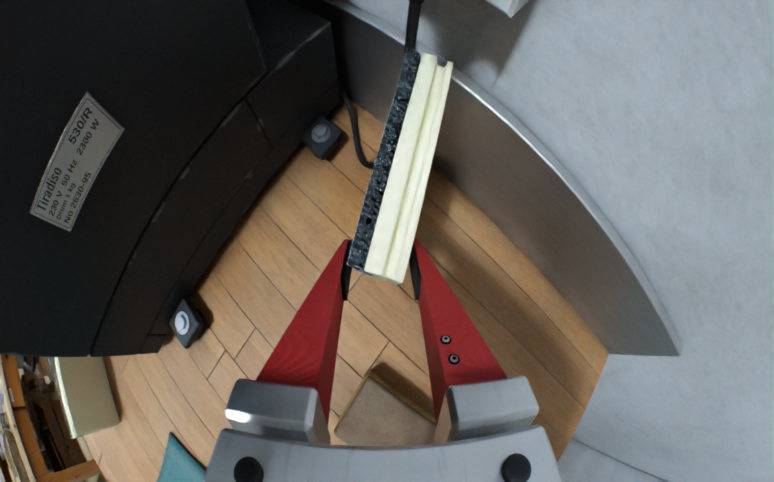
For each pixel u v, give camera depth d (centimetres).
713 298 9.9
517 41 13.3
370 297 26.6
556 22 10.5
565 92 13.4
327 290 10.3
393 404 21.5
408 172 12.0
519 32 12.8
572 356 26.2
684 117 7.2
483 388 6.1
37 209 5.1
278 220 27.6
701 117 6.1
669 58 6.2
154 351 21.7
